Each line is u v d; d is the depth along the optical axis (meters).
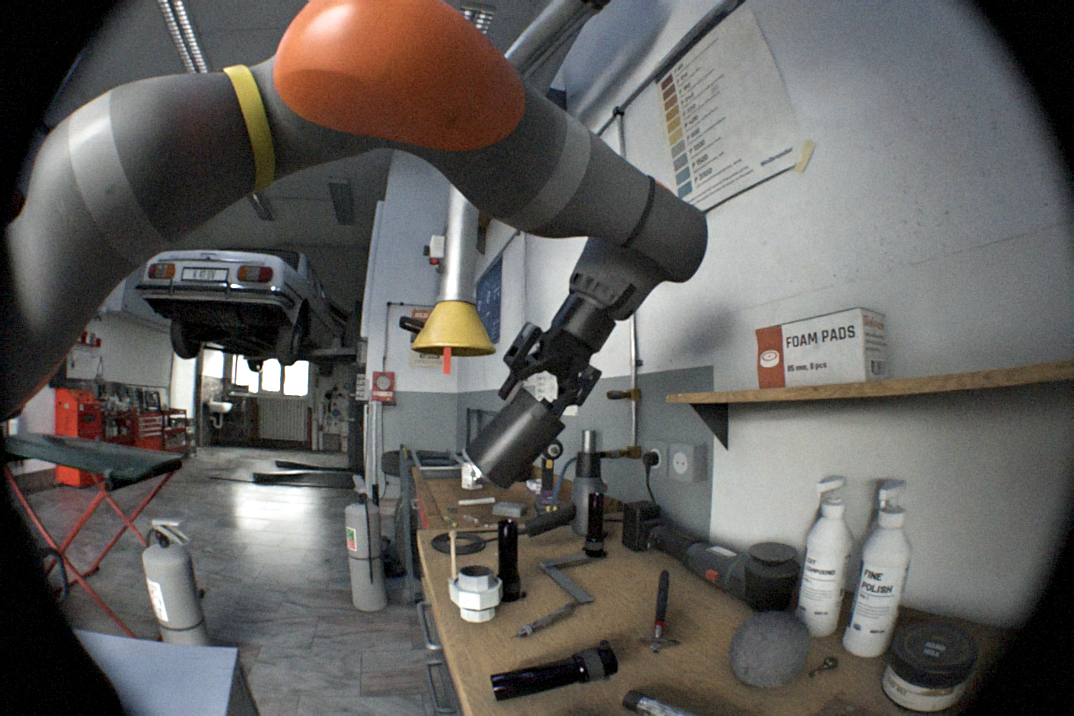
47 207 0.096
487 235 3.106
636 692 0.289
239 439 6.712
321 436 7.537
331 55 0.165
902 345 0.410
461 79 0.214
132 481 0.975
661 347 1.007
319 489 4.280
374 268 3.903
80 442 0.988
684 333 0.925
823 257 0.568
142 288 2.418
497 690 0.293
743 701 0.262
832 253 0.550
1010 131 0.220
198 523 2.326
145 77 1.942
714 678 0.312
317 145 0.249
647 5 1.032
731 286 0.784
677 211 0.406
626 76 1.185
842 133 0.499
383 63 0.179
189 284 2.633
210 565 1.734
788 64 0.578
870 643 0.265
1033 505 0.195
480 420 2.836
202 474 3.861
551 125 0.307
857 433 0.471
